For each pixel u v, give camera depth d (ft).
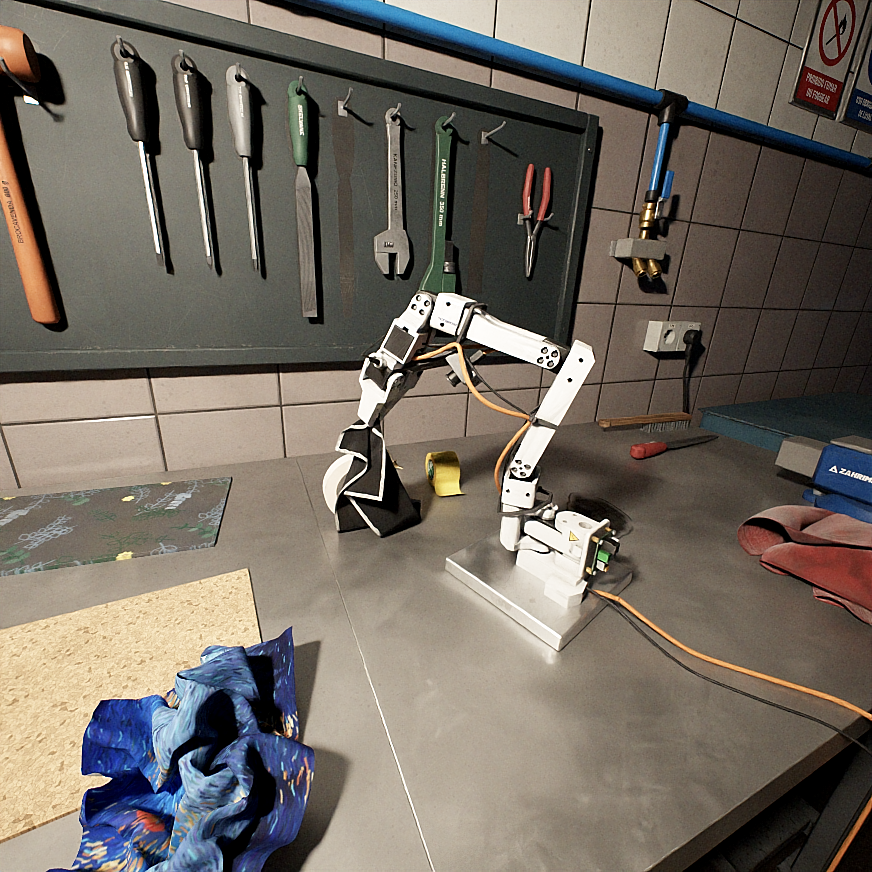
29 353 1.917
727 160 3.341
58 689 1.081
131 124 1.774
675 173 3.177
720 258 3.665
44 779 0.888
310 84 2.055
